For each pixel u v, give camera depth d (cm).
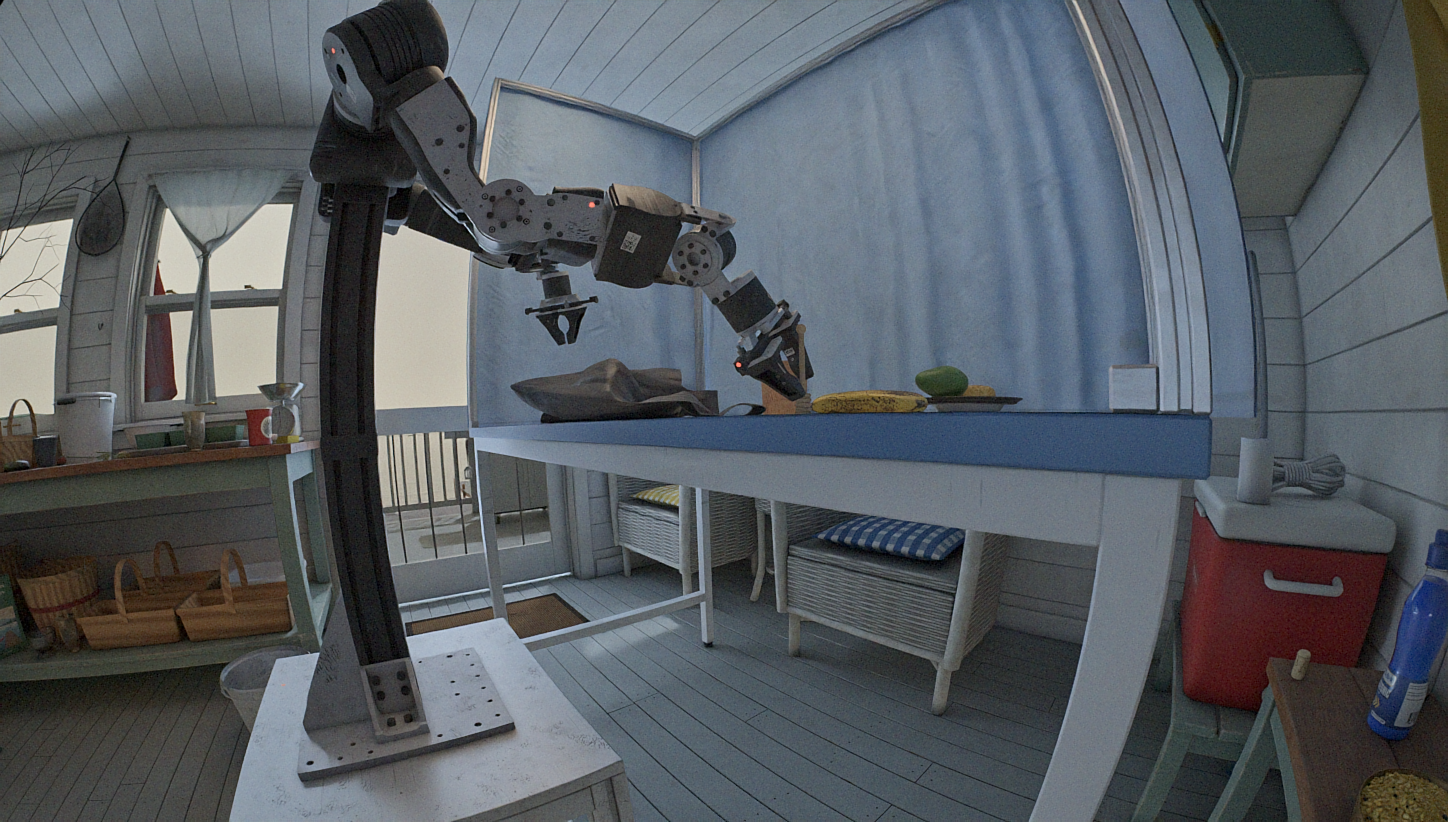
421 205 52.4
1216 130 9.2
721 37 125.7
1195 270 10.5
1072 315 69.3
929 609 108.9
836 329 112.8
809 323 118.8
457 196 32.1
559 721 46.0
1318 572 37.5
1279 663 33.4
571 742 42.5
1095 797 14.0
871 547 129.2
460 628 68.0
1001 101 70.1
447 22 96.3
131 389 90.0
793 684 131.7
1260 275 76.9
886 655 144.8
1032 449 16.3
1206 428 11.0
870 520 142.2
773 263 126.5
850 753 97.6
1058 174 65.9
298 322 135.6
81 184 51.7
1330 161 33.8
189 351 102.6
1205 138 11.7
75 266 59.6
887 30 85.3
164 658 68.2
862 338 106.6
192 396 107.0
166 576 95.3
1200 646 54.9
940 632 106.5
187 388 103.6
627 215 39.0
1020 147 70.1
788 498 28.2
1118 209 58.7
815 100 106.8
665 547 200.7
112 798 30.7
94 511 77.1
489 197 32.9
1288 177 47.2
